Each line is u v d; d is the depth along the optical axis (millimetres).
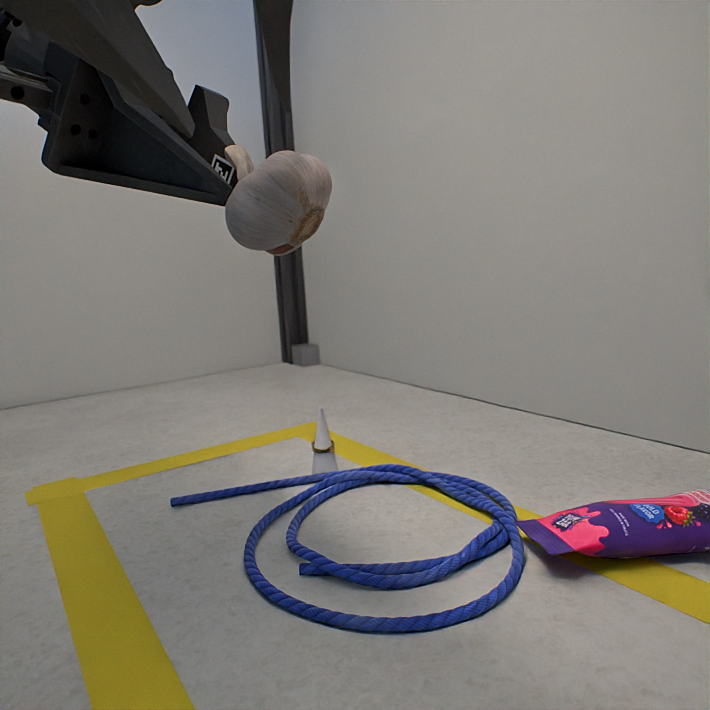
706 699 222
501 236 628
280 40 205
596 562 323
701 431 481
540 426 578
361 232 845
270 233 258
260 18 195
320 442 474
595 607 283
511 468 471
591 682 234
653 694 226
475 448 524
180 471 508
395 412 662
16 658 270
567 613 280
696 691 227
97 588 326
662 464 461
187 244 920
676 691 227
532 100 570
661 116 470
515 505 401
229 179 305
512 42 579
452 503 410
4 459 571
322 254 946
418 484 446
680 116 458
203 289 944
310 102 908
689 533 308
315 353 993
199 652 267
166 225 897
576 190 544
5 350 789
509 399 653
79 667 261
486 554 333
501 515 358
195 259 930
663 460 469
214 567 342
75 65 240
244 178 258
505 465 478
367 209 824
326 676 246
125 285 871
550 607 285
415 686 238
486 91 615
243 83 944
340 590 310
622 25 486
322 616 280
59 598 318
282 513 409
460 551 322
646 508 318
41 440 631
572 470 459
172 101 231
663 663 243
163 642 275
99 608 306
